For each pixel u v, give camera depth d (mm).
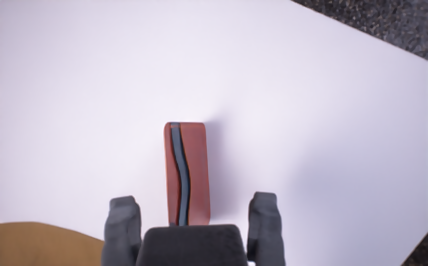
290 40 215
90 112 284
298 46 213
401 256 193
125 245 125
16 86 320
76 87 289
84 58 285
